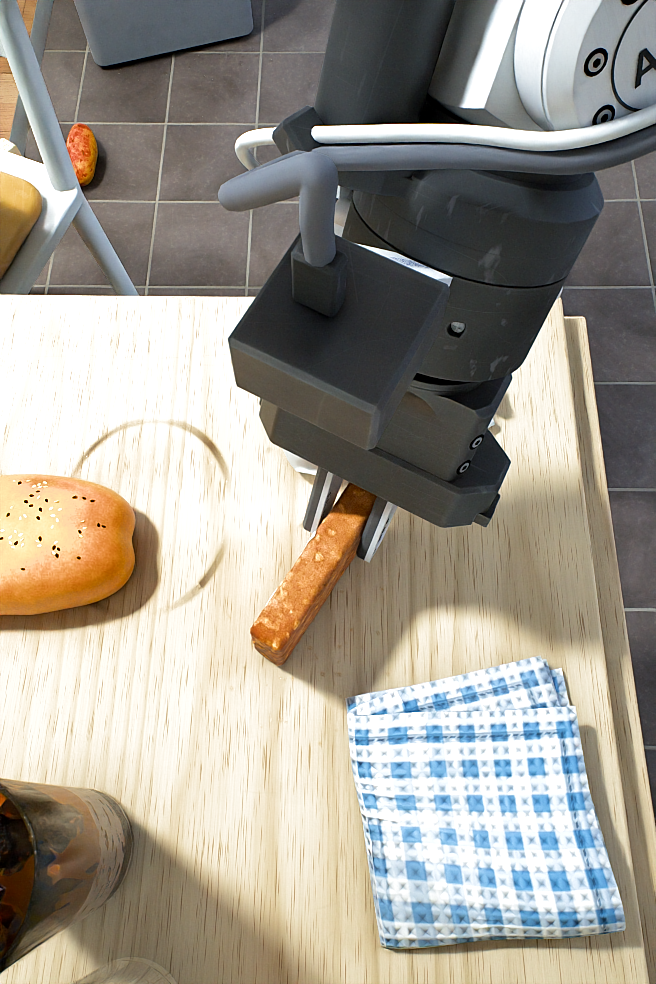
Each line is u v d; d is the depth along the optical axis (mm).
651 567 1212
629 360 1353
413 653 428
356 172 244
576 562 446
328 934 378
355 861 390
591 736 410
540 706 402
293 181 150
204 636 434
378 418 180
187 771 407
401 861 371
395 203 256
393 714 393
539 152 216
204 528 458
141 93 1616
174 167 1540
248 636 433
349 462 345
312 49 1655
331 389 178
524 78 213
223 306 518
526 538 452
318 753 409
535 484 465
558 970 371
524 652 427
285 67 1636
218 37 1637
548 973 371
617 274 1422
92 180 1531
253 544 454
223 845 394
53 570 408
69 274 1446
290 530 457
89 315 517
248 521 459
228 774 406
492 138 217
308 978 372
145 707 420
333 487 388
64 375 500
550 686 406
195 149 1557
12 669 429
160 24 1576
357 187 247
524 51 208
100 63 1618
